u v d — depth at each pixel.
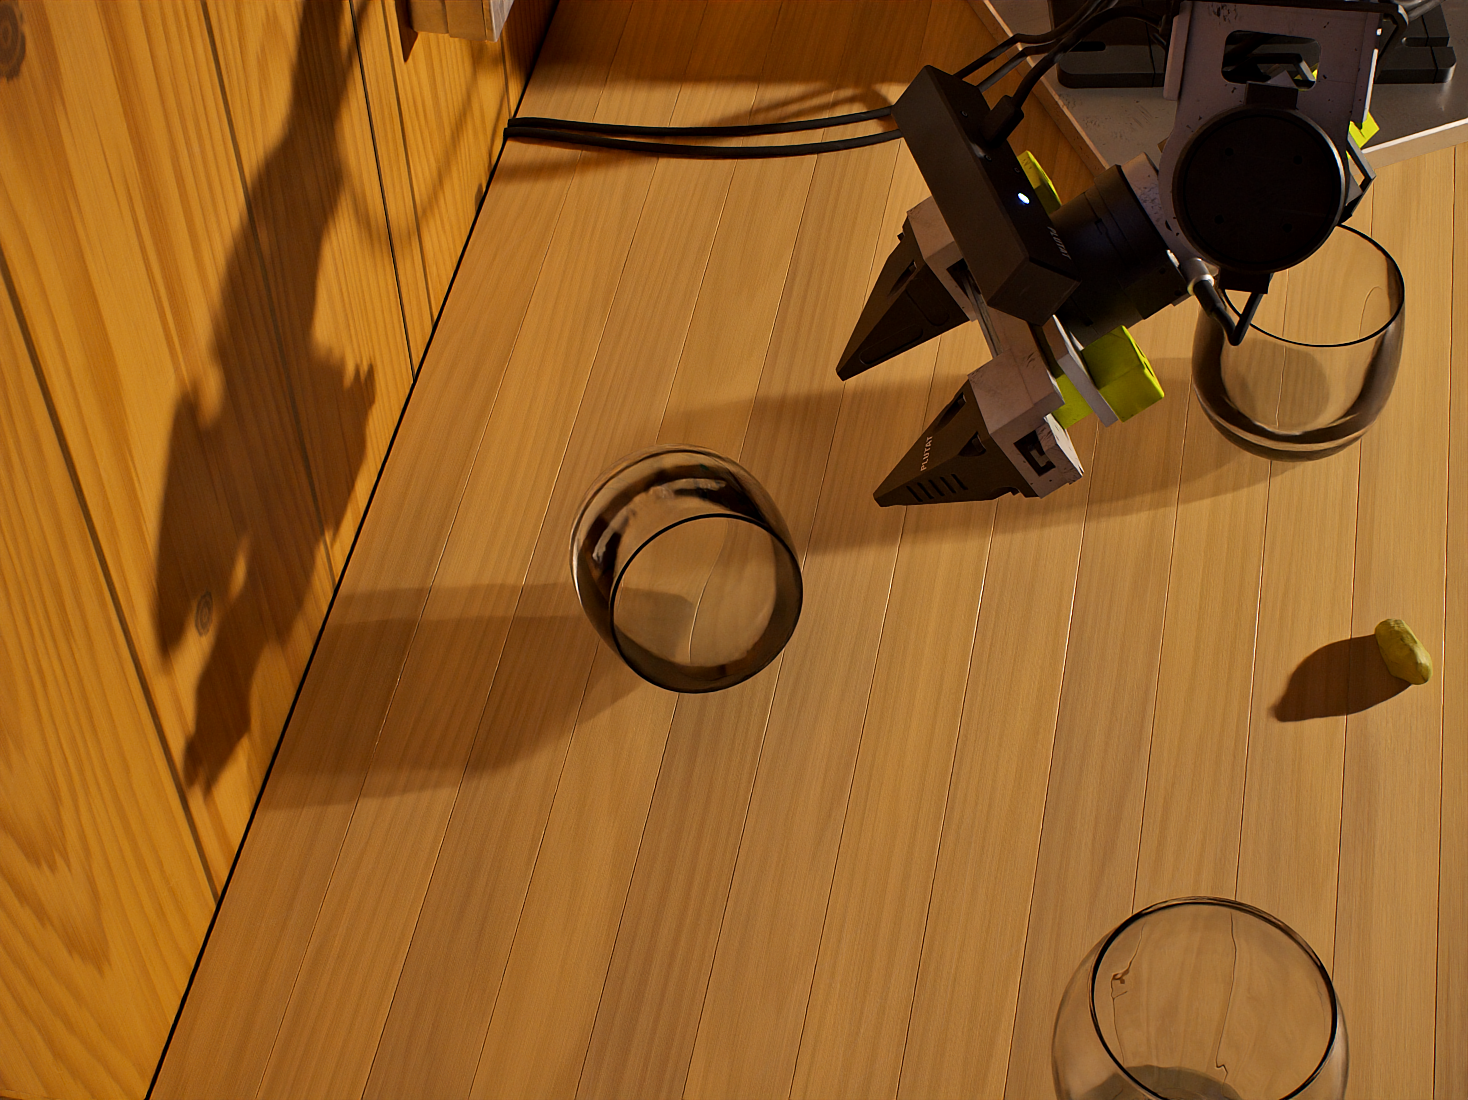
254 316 0.988
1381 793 1.067
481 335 1.247
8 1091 0.584
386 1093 0.986
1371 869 1.043
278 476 1.045
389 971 1.021
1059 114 1.327
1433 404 1.207
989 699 1.101
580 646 1.124
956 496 1.006
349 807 1.071
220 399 0.963
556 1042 0.999
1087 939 1.025
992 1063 0.990
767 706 1.101
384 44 1.106
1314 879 1.041
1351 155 0.995
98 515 0.859
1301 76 0.992
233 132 0.936
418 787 1.077
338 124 1.058
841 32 1.389
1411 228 1.283
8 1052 0.846
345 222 1.087
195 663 0.976
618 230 1.292
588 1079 0.989
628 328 1.248
